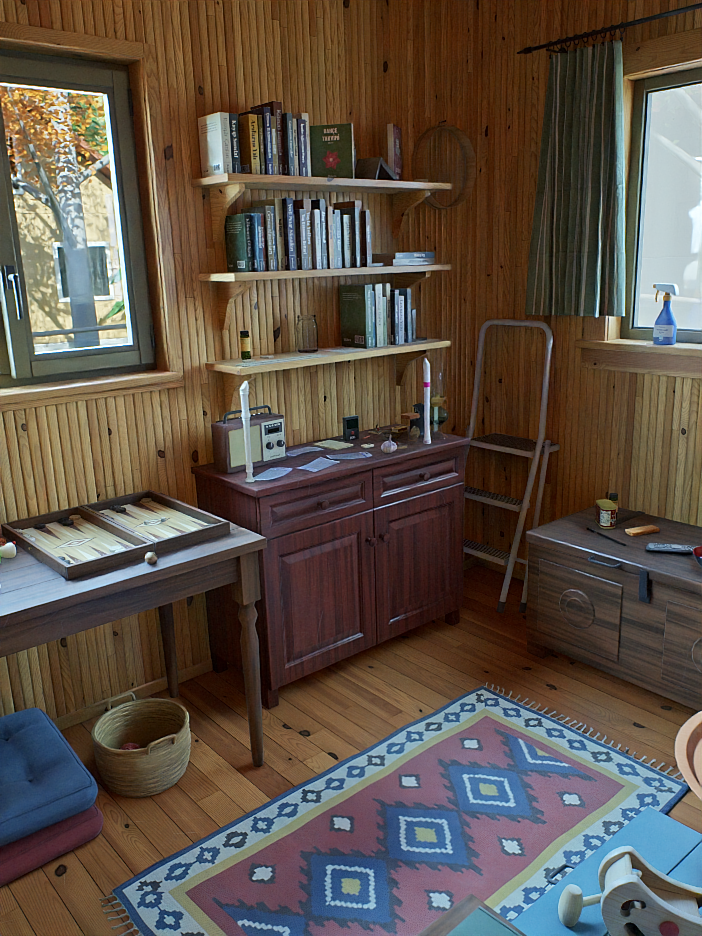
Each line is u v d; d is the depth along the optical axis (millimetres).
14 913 1916
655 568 2567
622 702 2722
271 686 2703
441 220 3393
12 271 2343
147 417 2672
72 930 1862
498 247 3508
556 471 3496
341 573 2820
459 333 3584
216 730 2634
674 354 2926
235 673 2992
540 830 2129
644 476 3173
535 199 3161
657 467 3119
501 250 3492
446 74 3256
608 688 2811
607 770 2364
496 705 2720
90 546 2210
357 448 3002
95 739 2302
